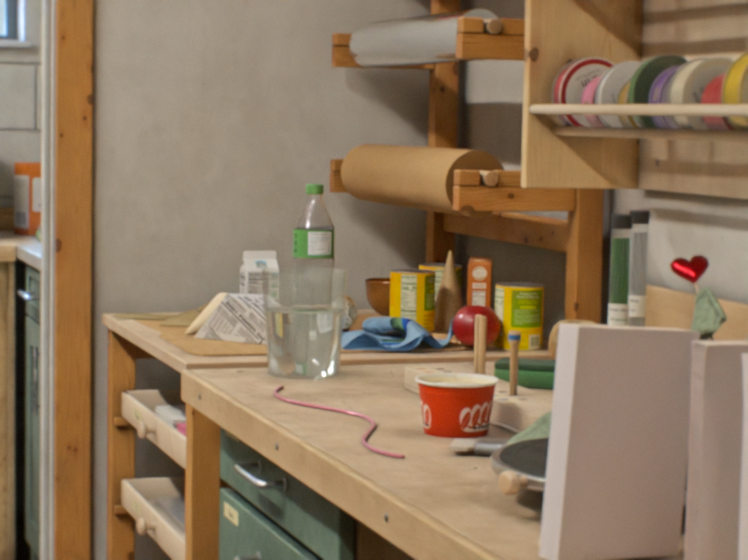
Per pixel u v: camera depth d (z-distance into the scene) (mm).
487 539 1596
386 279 3436
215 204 3435
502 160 3323
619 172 2765
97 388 3396
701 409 1447
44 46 3335
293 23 3451
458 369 2452
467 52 2796
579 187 2747
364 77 3503
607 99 2548
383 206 3538
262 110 3447
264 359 2746
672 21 2665
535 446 1816
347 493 1890
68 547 3390
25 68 5572
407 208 3554
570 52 2723
